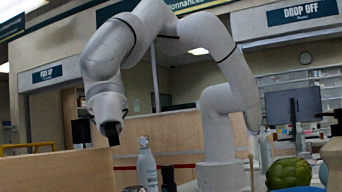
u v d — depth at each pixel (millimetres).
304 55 6984
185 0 3083
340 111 409
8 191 434
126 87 6914
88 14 3719
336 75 6533
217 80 8011
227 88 812
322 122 6858
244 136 2992
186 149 3275
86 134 4102
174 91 8580
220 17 3042
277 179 612
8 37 3256
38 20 4162
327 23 2520
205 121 863
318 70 6723
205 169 841
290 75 7170
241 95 771
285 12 2683
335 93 6709
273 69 7354
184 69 8432
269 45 7082
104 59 573
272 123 3043
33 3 3744
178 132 3314
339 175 399
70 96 5169
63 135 5231
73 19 3838
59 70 3975
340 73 6645
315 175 924
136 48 654
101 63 571
